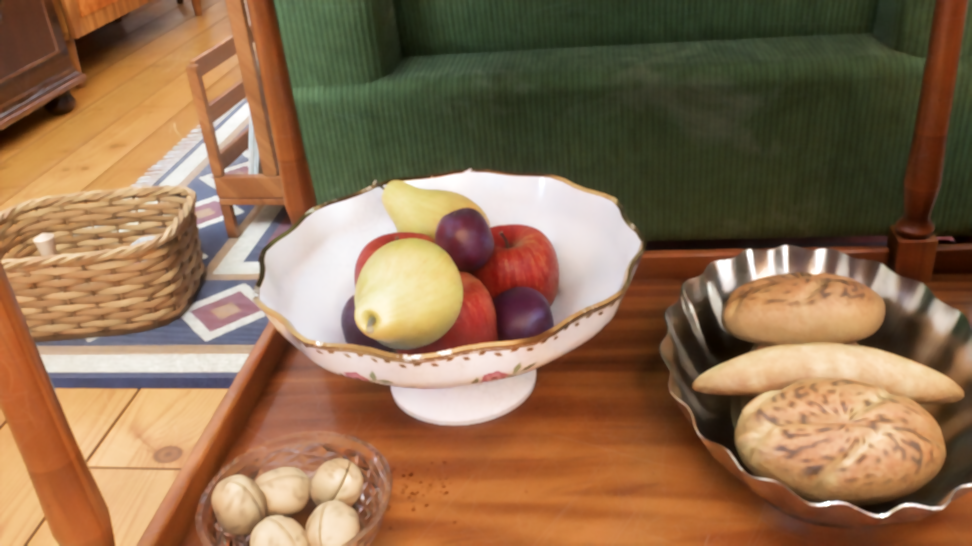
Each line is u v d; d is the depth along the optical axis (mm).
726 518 519
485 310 567
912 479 459
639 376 650
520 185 712
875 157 858
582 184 906
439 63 923
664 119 863
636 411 614
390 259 504
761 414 487
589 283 636
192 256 1339
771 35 905
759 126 855
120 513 890
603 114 867
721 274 654
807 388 488
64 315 1166
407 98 882
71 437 415
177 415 1030
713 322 637
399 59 946
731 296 612
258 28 690
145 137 1949
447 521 537
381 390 661
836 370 516
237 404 628
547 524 527
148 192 1297
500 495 553
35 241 1210
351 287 674
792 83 831
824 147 859
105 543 440
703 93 845
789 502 456
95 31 3041
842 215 892
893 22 830
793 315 578
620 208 639
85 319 1169
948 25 632
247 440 622
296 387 673
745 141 865
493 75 873
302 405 653
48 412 399
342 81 890
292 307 617
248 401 648
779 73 831
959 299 703
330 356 518
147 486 923
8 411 391
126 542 853
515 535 522
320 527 492
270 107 723
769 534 505
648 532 515
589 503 540
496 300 592
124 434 1006
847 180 873
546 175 704
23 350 383
